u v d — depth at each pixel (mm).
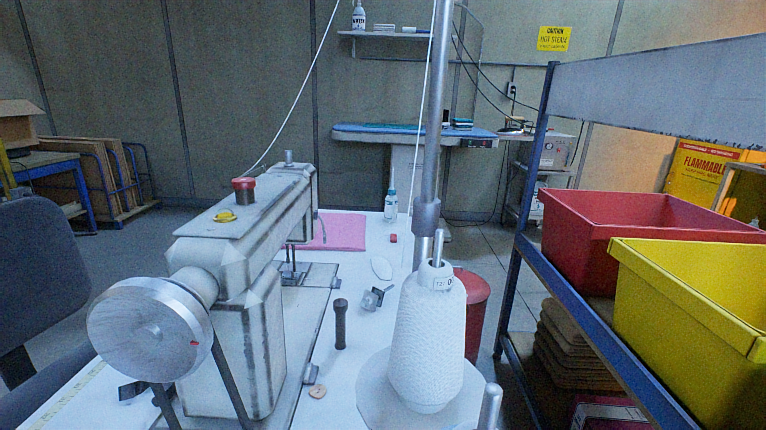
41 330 902
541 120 1268
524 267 2537
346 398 507
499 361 1638
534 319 1955
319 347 603
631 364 750
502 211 3355
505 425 1323
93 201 2810
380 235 1072
